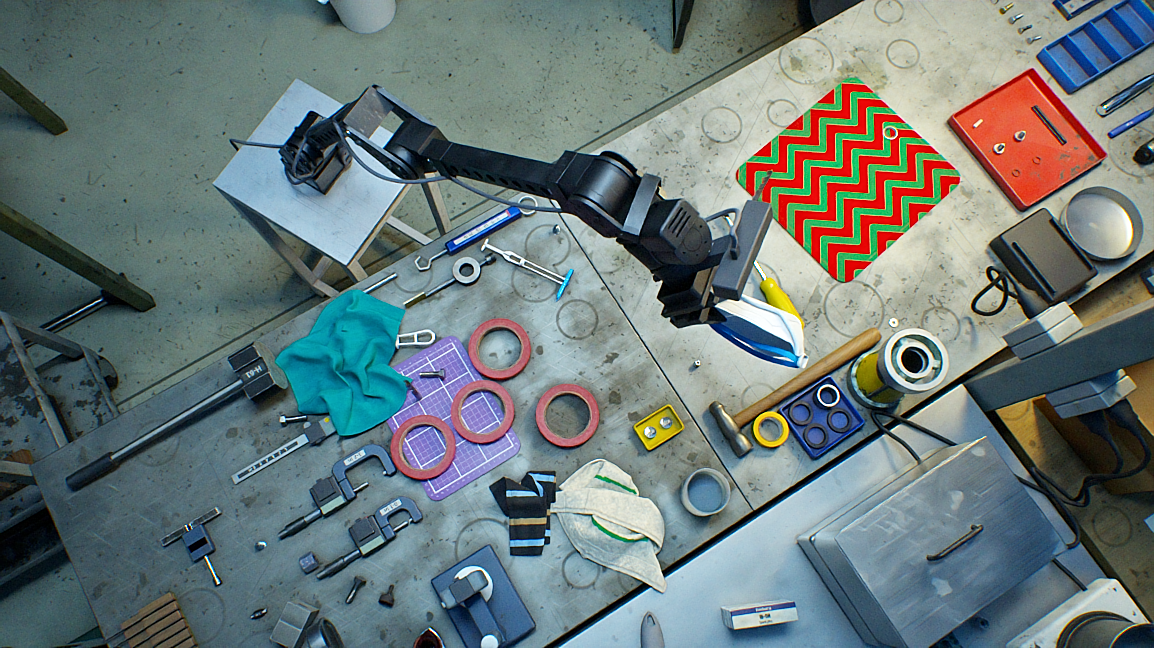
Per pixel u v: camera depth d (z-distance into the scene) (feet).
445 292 4.864
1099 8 5.410
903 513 3.893
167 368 7.737
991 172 5.052
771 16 8.794
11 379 6.036
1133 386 3.815
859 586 3.883
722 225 4.988
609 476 4.491
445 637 4.358
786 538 4.504
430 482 4.562
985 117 5.182
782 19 8.783
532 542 4.454
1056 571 4.468
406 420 4.593
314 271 7.542
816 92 5.232
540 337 4.795
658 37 8.716
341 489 4.504
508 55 8.647
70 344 6.925
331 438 4.632
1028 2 5.419
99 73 8.558
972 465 3.955
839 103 5.199
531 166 3.439
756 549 4.488
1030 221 4.849
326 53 8.638
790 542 4.499
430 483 4.560
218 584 4.397
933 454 4.365
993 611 4.412
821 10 8.802
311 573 4.439
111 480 4.562
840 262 4.918
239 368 4.473
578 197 3.122
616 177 3.136
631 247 3.271
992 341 4.807
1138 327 3.368
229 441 4.624
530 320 4.822
